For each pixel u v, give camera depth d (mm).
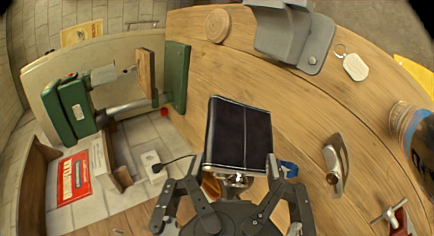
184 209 561
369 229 167
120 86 719
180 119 822
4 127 418
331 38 144
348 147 203
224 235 97
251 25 269
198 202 115
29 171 337
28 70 257
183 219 531
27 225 207
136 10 1112
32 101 359
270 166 146
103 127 564
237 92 406
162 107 920
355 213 203
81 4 610
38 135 660
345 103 184
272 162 148
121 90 740
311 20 149
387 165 132
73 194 493
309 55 195
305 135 281
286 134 323
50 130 539
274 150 370
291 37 164
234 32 318
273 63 280
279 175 138
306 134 279
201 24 398
